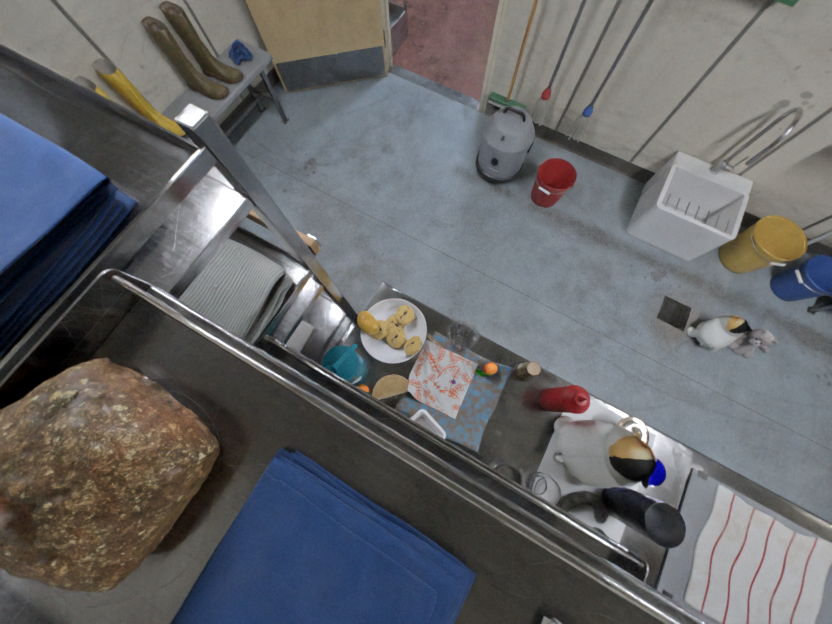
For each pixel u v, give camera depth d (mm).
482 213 2288
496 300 2106
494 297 2112
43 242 385
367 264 2178
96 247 439
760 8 1398
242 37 2222
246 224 2263
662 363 1992
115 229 449
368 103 2567
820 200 1901
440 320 1116
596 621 260
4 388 269
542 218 2276
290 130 2492
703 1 1463
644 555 922
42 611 261
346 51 2394
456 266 2173
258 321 761
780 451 1851
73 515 211
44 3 1413
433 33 2784
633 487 968
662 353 2009
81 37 1559
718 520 938
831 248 2101
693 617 261
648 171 2275
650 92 1866
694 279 2147
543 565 270
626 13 1627
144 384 293
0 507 211
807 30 1385
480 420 1023
